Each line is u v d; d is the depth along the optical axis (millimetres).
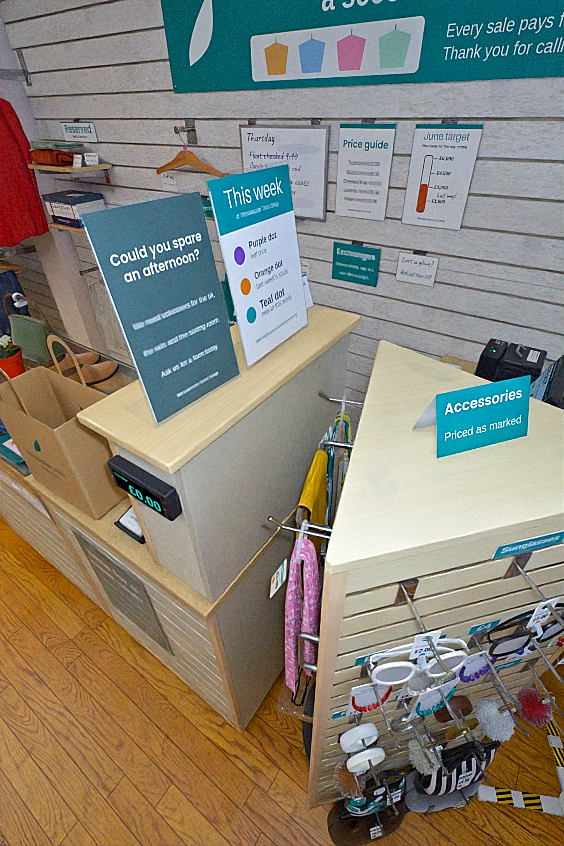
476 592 561
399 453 563
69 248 2786
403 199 1469
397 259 1592
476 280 1470
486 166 1283
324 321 917
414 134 1348
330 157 1538
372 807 941
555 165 1190
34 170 2463
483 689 874
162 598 1031
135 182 2174
